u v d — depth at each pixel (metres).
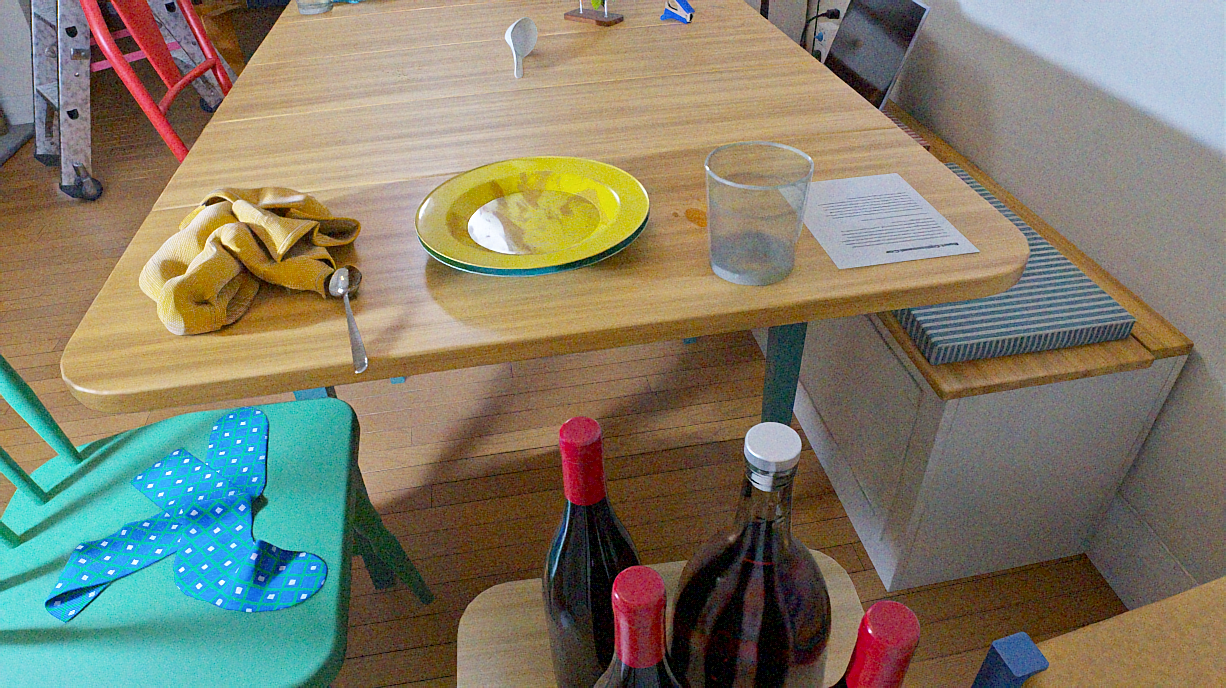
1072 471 1.130
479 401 1.653
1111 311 1.010
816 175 0.765
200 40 1.640
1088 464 1.127
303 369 0.558
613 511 0.540
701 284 0.620
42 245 2.296
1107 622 0.688
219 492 0.852
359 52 1.155
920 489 1.090
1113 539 1.208
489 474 1.485
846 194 0.731
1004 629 1.179
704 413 1.596
